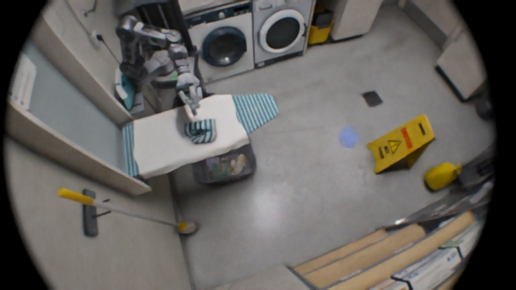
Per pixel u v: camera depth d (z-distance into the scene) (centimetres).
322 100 228.4
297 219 179.4
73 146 65.8
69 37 95.4
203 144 114.8
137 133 119.8
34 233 49.9
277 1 182.7
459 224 81.8
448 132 205.4
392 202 180.4
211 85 244.2
